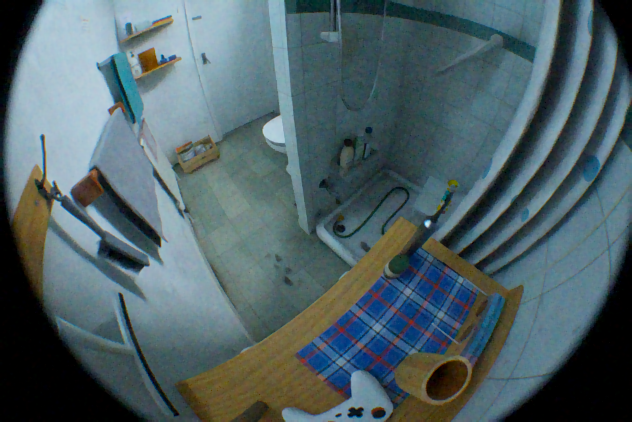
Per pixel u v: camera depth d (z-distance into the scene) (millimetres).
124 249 238
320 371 178
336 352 204
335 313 260
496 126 770
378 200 1353
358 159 987
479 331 169
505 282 257
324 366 185
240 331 646
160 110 1378
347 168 939
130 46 892
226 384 139
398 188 1419
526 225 247
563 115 119
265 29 1756
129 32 752
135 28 844
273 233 1228
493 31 555
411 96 1116
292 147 771
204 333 384
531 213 203
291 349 210
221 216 1309
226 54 1653
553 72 150
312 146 803
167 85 1327
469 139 936
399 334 218
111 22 574
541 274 152
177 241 773
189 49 1313
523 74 534
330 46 602
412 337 209
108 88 542
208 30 1388
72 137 217
